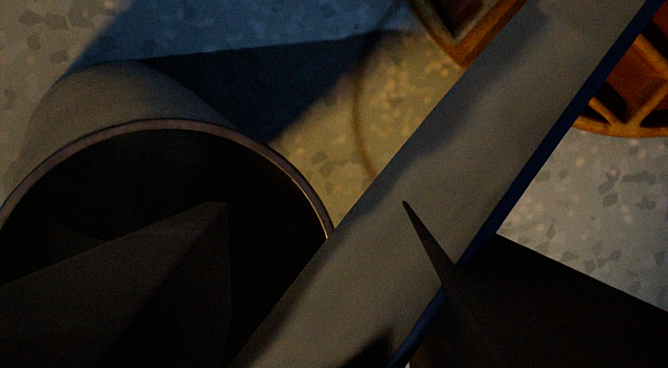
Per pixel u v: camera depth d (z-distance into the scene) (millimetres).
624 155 410
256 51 371
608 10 95
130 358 76
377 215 108
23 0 351
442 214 95
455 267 86
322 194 386
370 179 389
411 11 373
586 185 409
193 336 94
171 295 86
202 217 99
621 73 390
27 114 358
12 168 361
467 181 95
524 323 75
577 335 73
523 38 106
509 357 70
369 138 386
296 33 373
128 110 280
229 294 107
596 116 390
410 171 108
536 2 110
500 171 91
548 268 86
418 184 104
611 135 390
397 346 86
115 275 84
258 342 114
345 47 378
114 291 81
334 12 374
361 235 108
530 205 405
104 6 357
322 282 109
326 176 385
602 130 387
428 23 367
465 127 103
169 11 362
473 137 100
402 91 385
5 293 79
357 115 383
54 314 76
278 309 115
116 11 358
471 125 103
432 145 107
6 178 361
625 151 410
